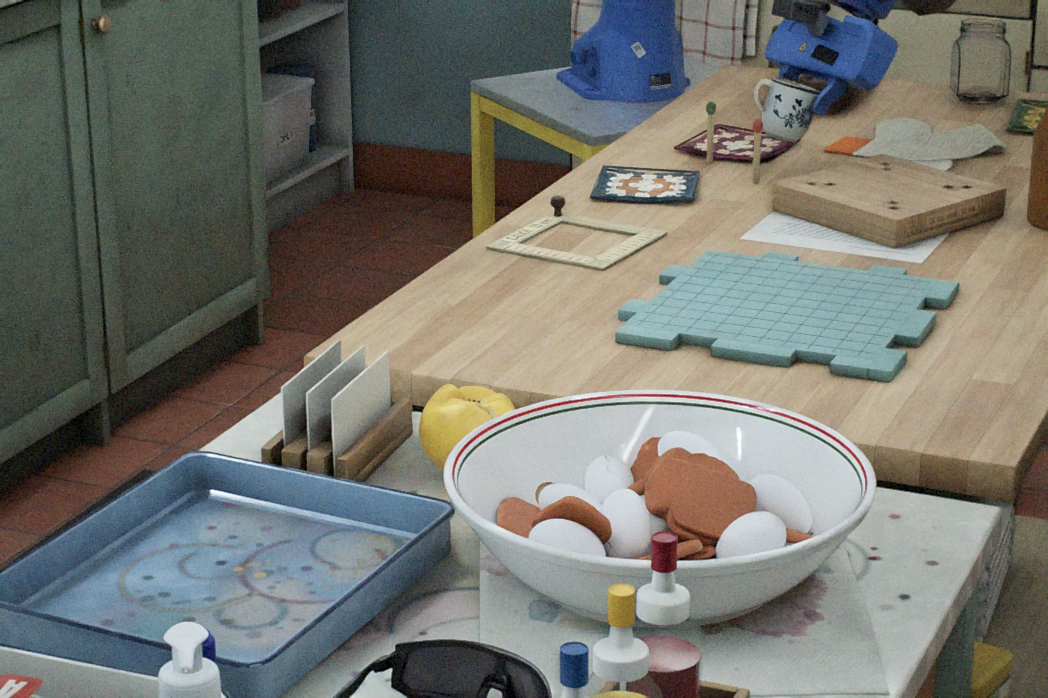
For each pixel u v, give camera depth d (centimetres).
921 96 314.1
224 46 429.9
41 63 376.0
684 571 162.8
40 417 388.6
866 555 183.8
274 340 464.7
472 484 181.5
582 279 242.2
